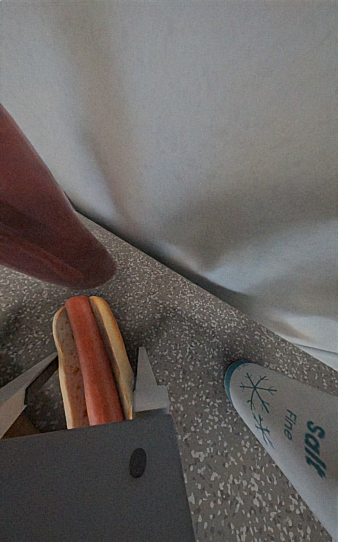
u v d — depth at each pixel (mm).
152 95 68
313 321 133
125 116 84
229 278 161
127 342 128
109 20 57
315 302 112
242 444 97
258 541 76
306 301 117
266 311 171
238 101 54
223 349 133
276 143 56
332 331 128
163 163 94
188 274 227
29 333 123
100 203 210
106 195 179
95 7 56
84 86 84
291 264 97
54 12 65
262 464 93
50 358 98
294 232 79
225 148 68
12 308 134
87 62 73
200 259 166
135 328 136
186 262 196
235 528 78
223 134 64
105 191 172
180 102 64
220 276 170
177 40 51
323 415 58
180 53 53
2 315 130
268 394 79
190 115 66
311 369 131
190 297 163
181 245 166
